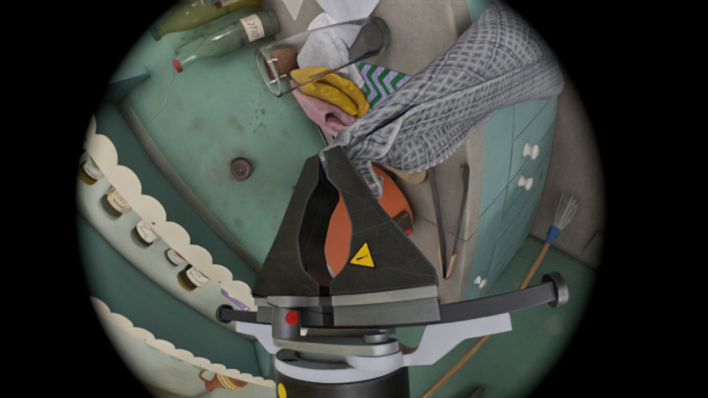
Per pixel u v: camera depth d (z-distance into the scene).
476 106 0.142
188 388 0.804
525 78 0.152
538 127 0.391
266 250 0.728
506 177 0.363
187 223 0.459
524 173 0.433
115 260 0.424
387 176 0.393
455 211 0.313
